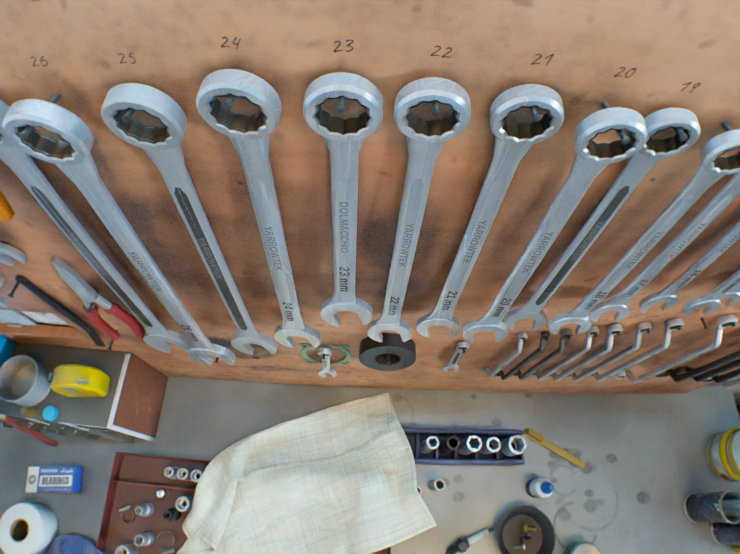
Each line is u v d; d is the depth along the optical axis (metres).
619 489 0.718
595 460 0.742
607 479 0.726
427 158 0.234
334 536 0.643
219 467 0.666
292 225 0.317
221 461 0.671
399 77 0.199
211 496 0.652
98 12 0.166
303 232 0.325
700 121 0.208
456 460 0.703
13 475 0.672
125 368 0.625
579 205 0.282
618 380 0.703
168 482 0.690
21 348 0.627
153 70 0.196
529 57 0.185
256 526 0.653
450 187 0.272
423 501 0.644
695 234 0.281
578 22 0.167
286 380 0.755
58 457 0.694
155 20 0.172
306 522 0.656
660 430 0.770
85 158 0.214
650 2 0.155
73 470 0.662
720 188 0.255
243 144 0.228
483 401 0.786
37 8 0.161
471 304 0.435
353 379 0.730
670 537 0.679
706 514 0.646
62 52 0.183
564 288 0.395
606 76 0.190
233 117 0.218
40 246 0.352
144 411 0.683
